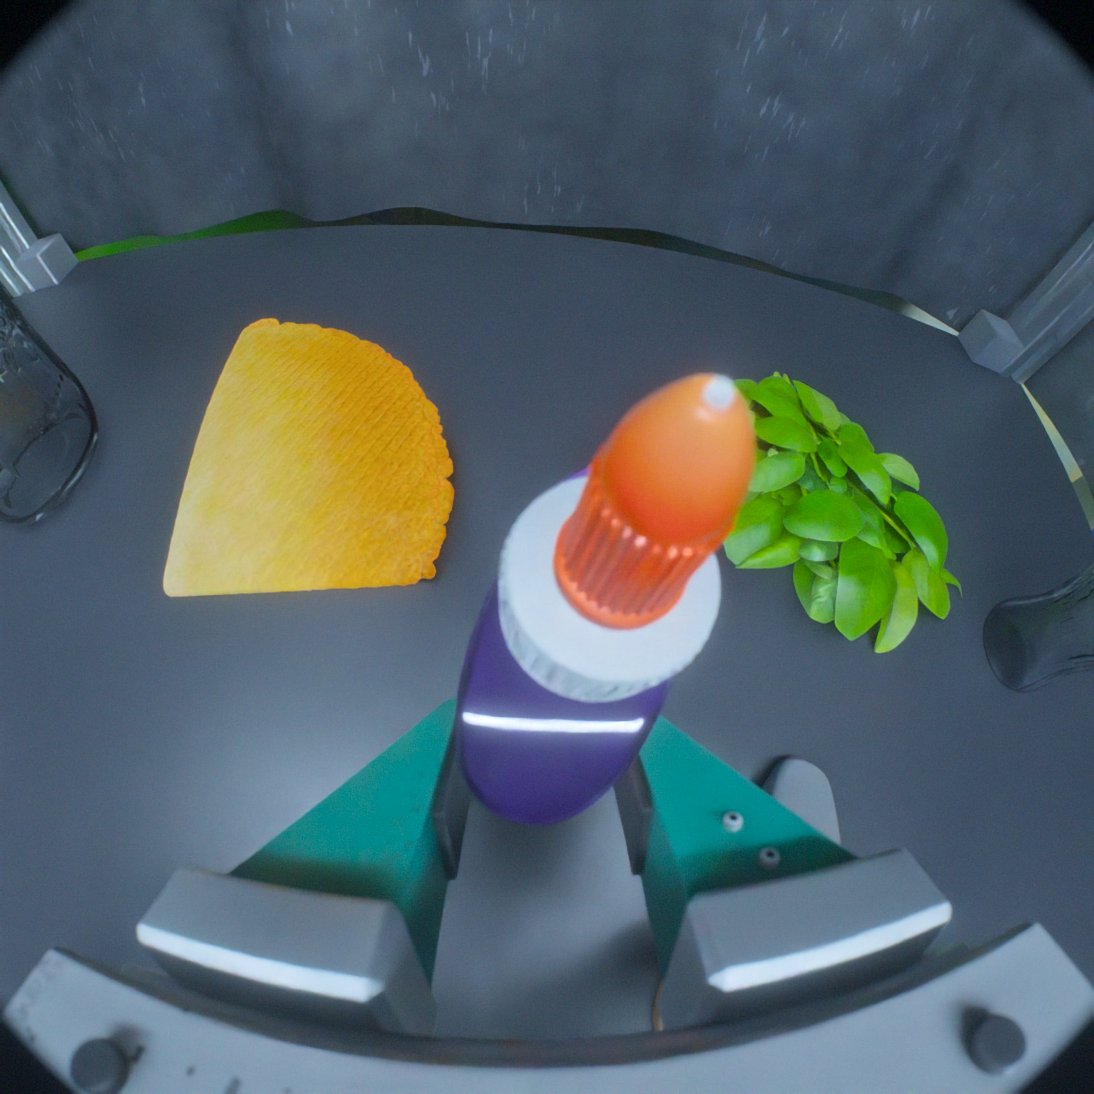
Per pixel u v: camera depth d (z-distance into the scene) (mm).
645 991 116
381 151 255
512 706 59
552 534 51
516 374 224
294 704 149
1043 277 247
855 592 163
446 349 229
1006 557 207
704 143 238
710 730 158
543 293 256
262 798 133
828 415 212
